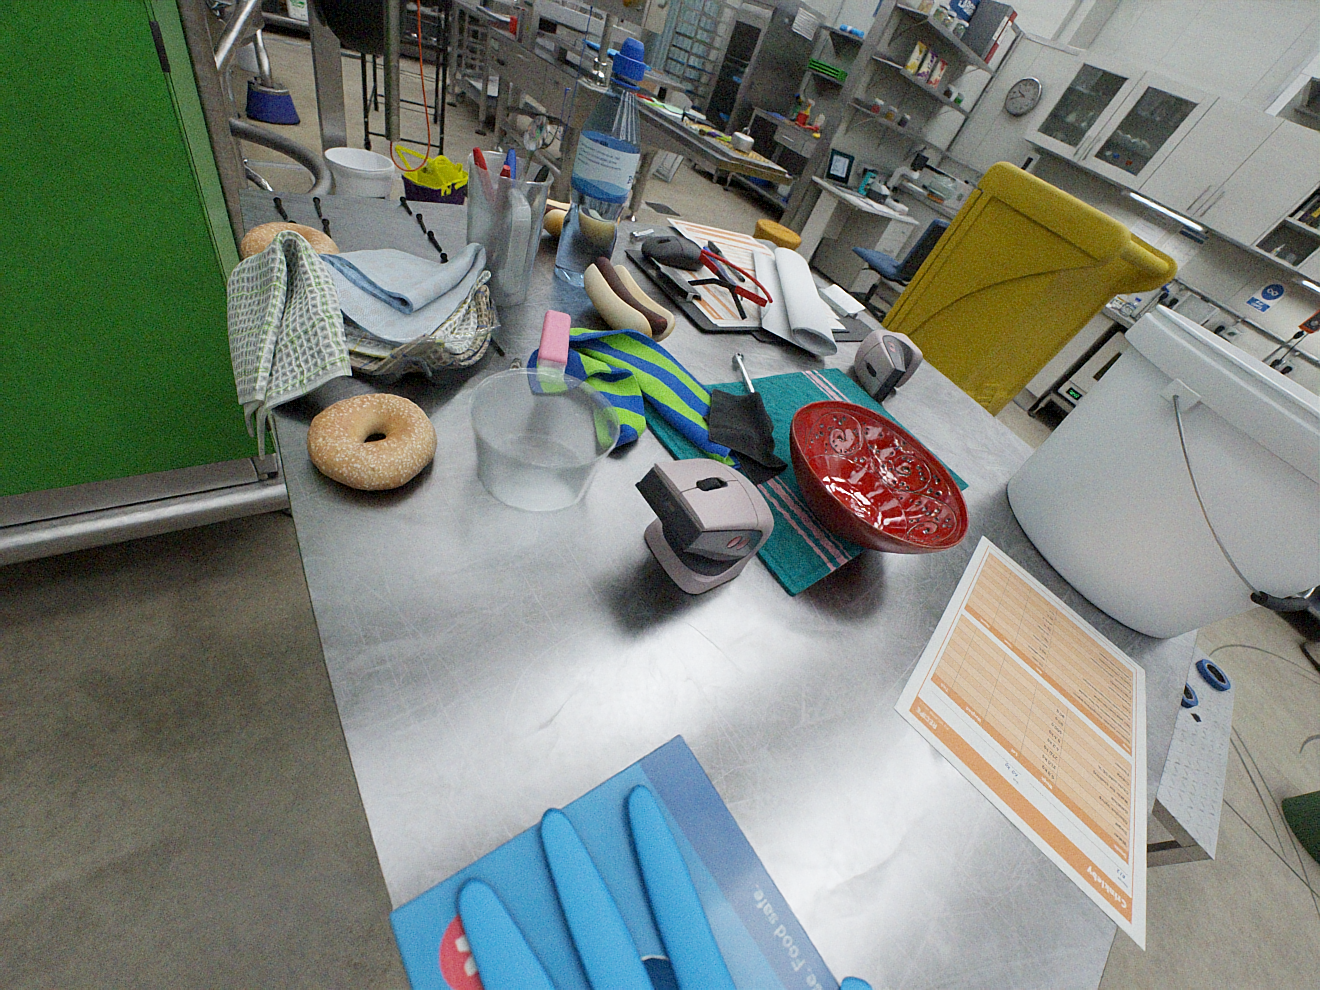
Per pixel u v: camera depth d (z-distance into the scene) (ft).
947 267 7.423
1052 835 1.000
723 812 0.647
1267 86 15.804
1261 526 1.262
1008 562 1.675
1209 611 1.495
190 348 2.465
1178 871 4.459
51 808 2.421
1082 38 18.771
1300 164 8.321
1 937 2.064
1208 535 1.356
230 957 2.304
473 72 16.043
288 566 3.804
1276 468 1.193
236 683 3.146
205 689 3.058
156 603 3.286
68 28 1.502
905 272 11.158
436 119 13.041
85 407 2.368
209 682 3.093
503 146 13.514
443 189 7.773
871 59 10.338
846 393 2.121
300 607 3.629
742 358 1.965
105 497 2.785
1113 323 10.501
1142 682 1.468
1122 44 18.523
